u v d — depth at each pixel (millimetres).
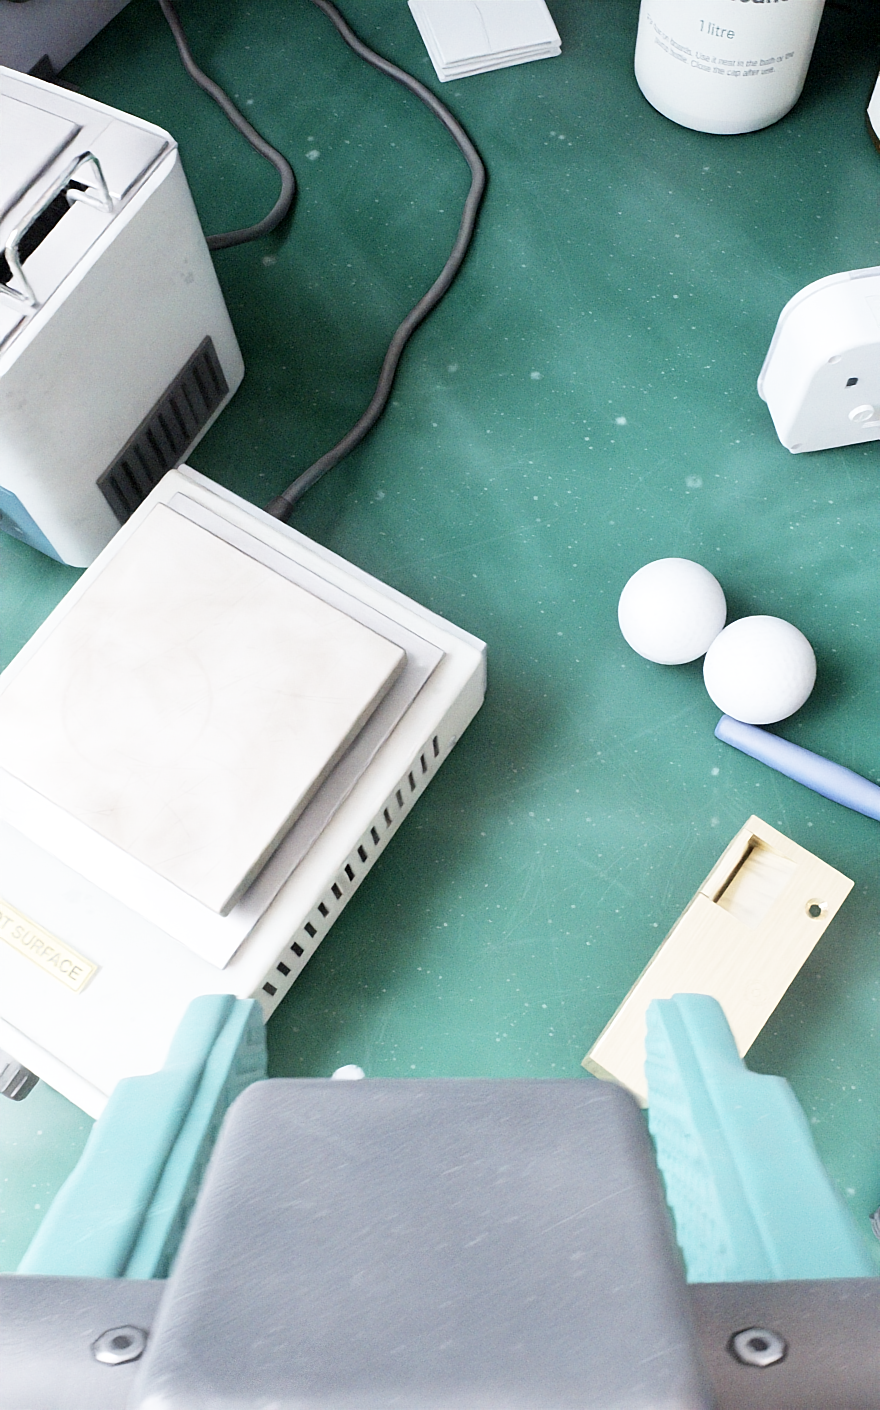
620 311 570
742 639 472
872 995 466
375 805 433
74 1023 411
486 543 533
